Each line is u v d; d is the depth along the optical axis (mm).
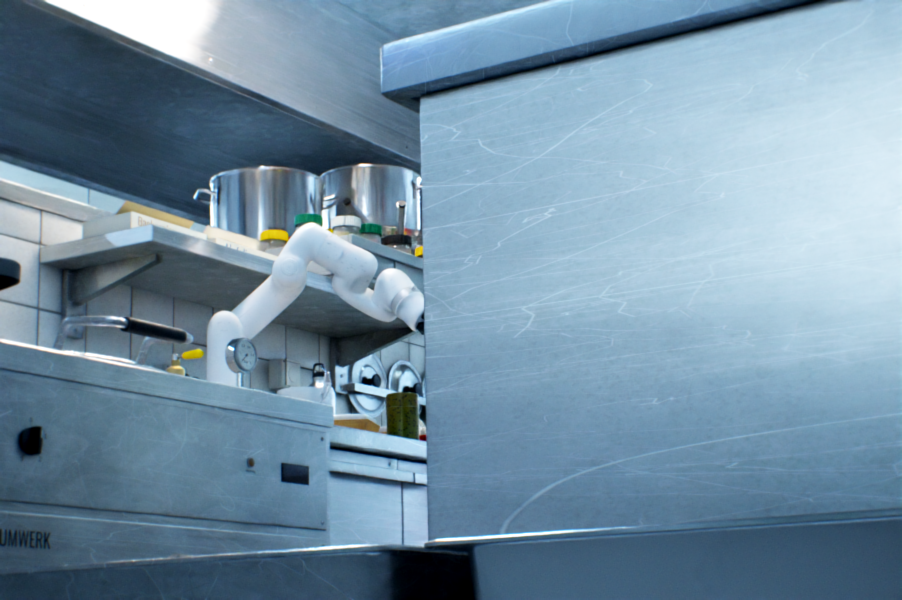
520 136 1376
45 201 3833
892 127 1201
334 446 3500
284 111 4737
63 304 3831
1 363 2499
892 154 1197
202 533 2835
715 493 1227
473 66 1392
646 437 1266
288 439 3072
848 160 1215
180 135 6468
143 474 2731
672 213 1286
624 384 1284
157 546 2736
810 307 1211
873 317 1184
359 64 5107
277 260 3759
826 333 1201
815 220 1221
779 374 1216
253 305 3856
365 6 5093
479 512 1335
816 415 1195
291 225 4629
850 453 1176
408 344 5063
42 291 3794
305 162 6850
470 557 663
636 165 1311
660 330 1275
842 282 1201
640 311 1287
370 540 3556
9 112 5714
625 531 608
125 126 6206
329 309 4343
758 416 1219
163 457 2778
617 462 1276
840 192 1214
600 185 1326
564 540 634
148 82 5880
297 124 6369
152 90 5962
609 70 1340
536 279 1343
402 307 3747
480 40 1392
